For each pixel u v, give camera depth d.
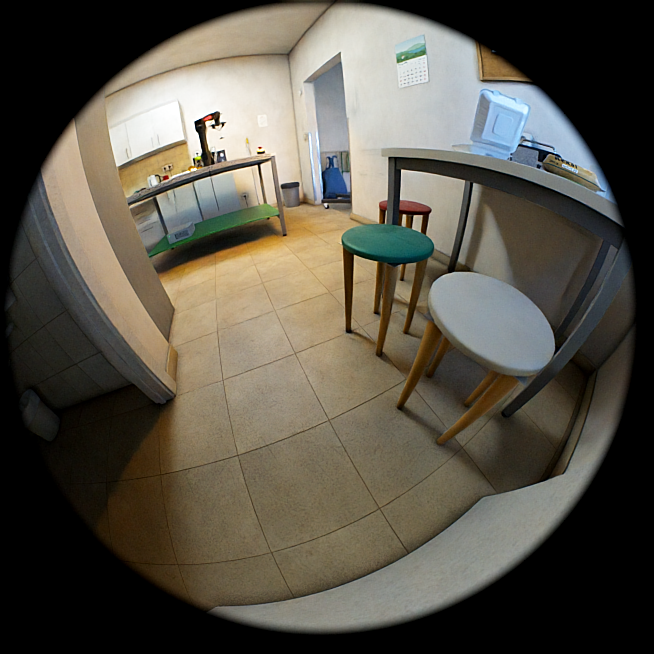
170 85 1.324
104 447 0.501
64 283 0.299
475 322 0.320
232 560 0.299
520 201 0.690
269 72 1.785
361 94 1.233
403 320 0.981
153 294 0.957
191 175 1.295
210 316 1.130
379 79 0.982
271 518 0.414
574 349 0.278
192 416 0.668
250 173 2.810
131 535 0.269
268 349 0.912
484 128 0.320
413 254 0.538
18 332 0.294
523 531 0.114
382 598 0.145
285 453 0.572
